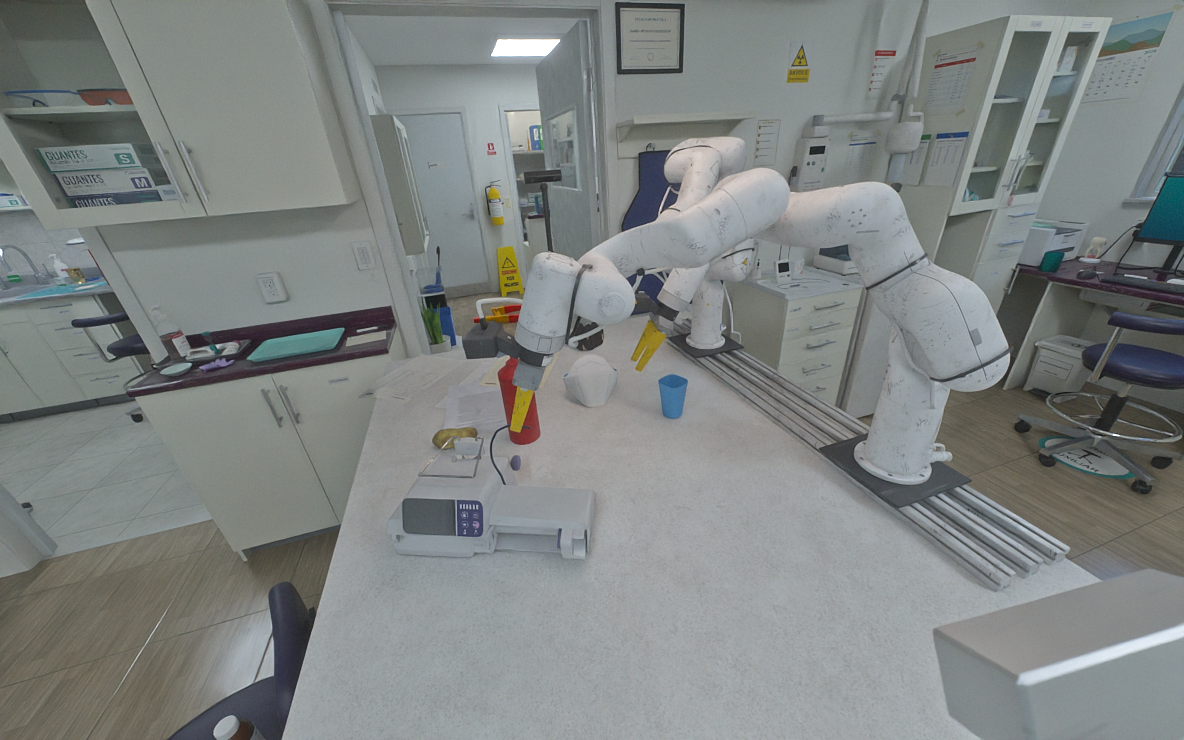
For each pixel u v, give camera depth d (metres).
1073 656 0.112
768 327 2.154
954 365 0.605
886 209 0.563
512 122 6.174
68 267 3.310
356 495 0.893
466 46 3.780
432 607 0.653
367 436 1.091
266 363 1.561
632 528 0.766
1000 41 1.857
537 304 0.574
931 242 2.285
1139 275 2.250
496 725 0.510
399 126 3.041
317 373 1.609
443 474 0.764
